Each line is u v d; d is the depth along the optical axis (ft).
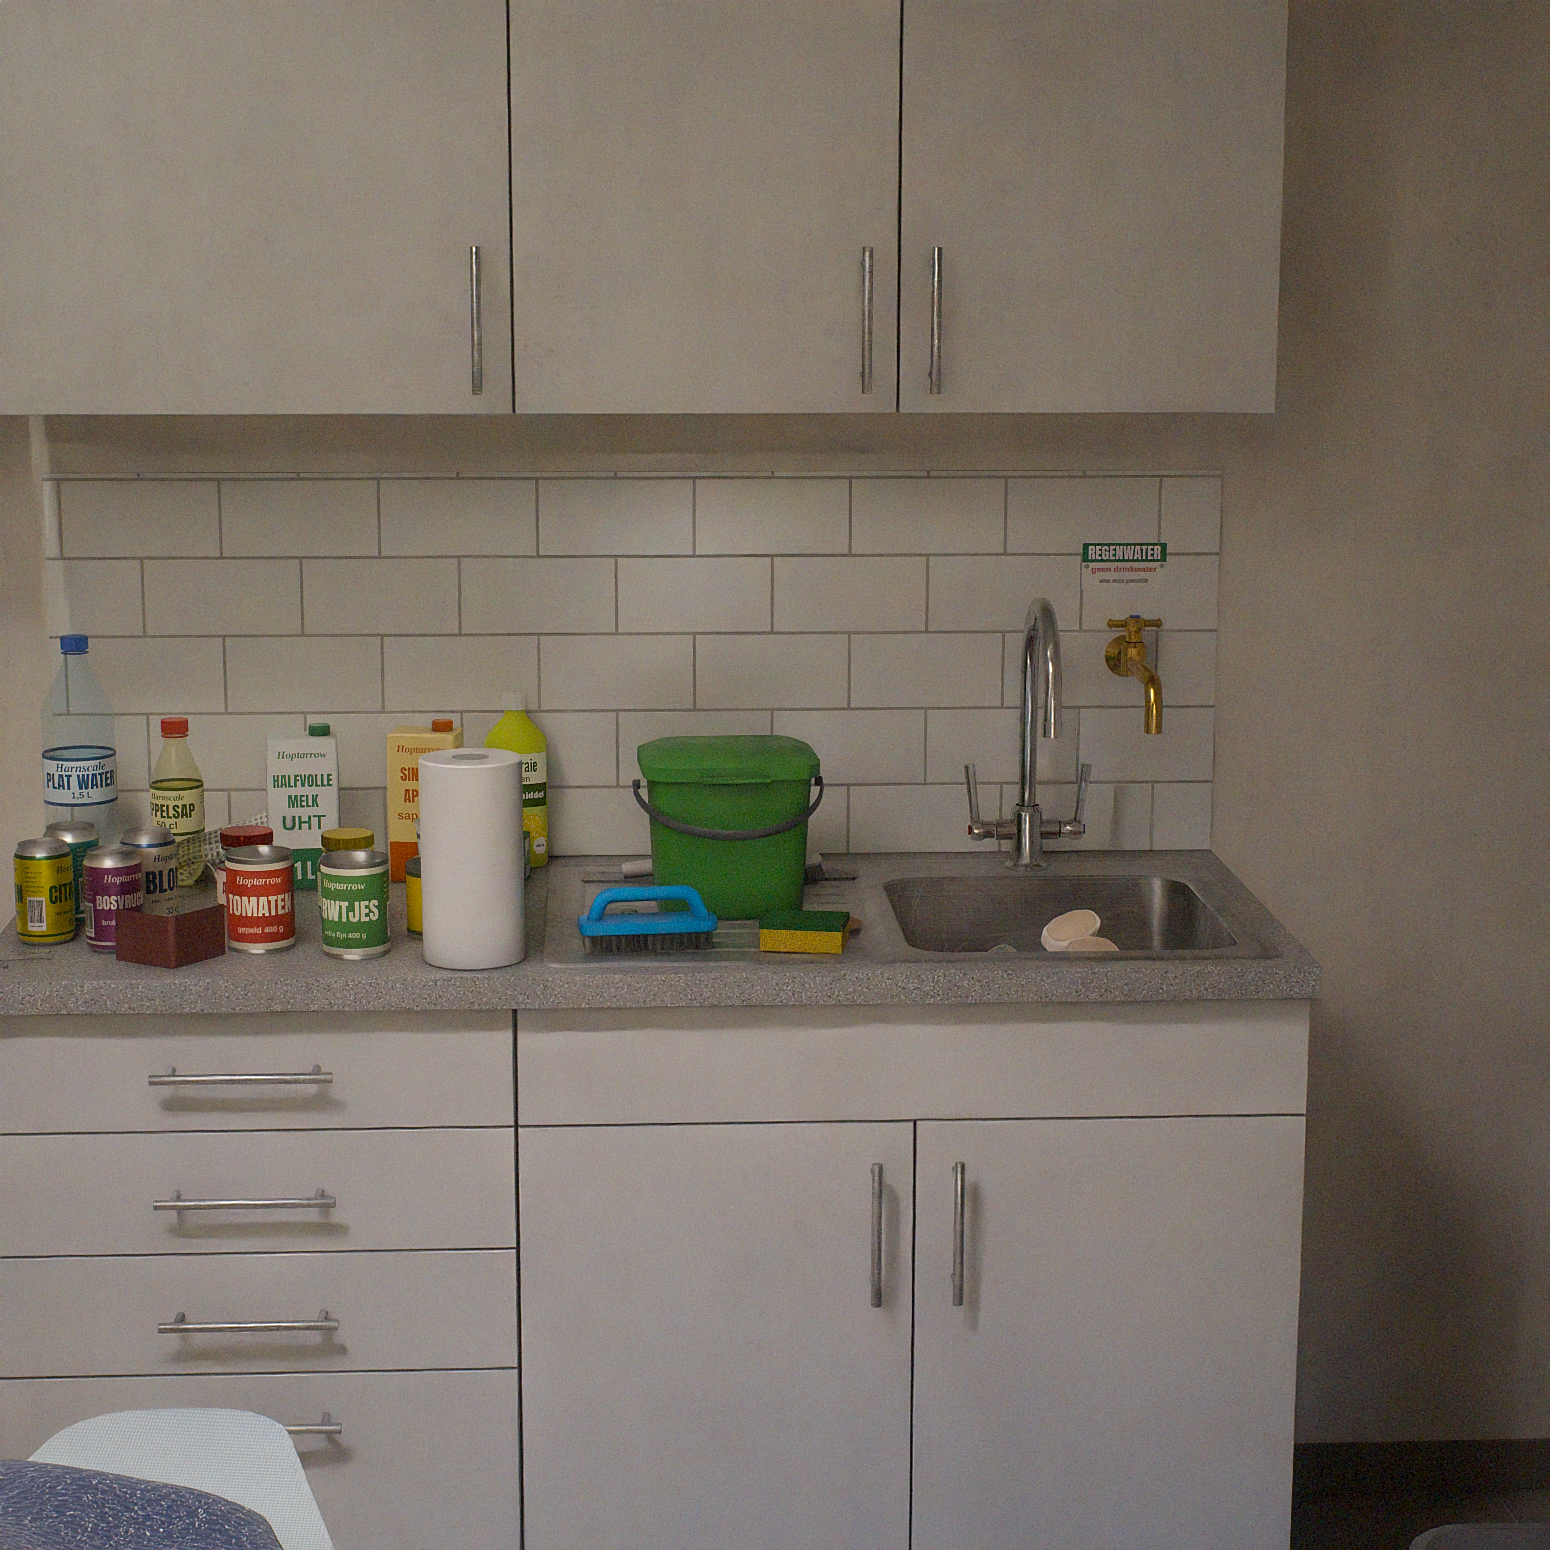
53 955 10.904
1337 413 12.521
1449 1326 13.326
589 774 12.599
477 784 10.636
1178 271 11.390
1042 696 12.649
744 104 11.178
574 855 12.662
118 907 10.946
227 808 12.536
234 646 12.409
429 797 10.706
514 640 12.473
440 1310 11.033
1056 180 11.299
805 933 11.043
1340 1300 13.272
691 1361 11.128
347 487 12.313
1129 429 12.482
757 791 11.423
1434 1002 13.035
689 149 11.198
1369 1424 13.392
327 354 11.263
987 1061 10.974
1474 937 12.990
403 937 11.252
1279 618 12.672
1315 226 12.368
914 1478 11.268
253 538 12.330
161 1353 11.002
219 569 12.346
